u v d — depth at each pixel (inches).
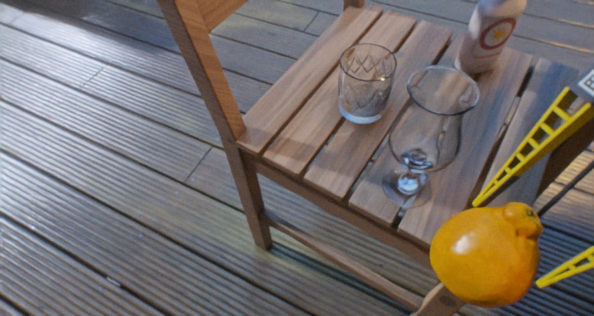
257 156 22.10
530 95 23.28
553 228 36.70
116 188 41.63
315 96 24.04
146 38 57.17
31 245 38.13
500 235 9.81
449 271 10.24
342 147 21.61
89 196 42.18
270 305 33.73
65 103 49.89
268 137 22.29
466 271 9.89
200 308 33.79
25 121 48.27
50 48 56.80
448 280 10.40
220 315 33.36
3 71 54.23
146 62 53.84
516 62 25.04
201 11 17.52
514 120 22.19
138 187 41.58
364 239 36.88
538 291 33.36
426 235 18.31
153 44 56.29
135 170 43.00
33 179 42.85
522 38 53.16
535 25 54.67
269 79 50.65
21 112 49.18
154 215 39.53
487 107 22.87
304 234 29.01
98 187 41.90
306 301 33.78
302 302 33.70
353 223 21.68
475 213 10.56
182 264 36.31
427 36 27.01
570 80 23.86
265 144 22.10
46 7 63.31
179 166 42.98
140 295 34.73
